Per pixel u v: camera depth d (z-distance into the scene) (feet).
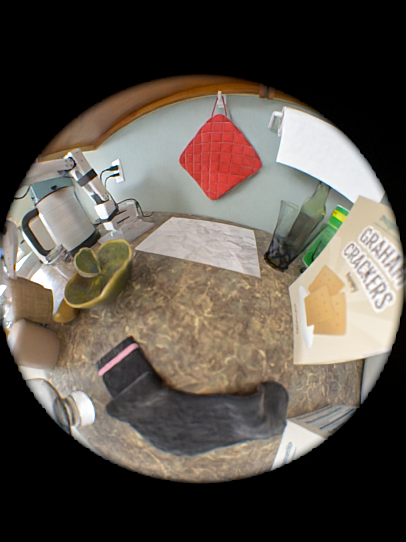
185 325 0.444
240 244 0.835
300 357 0.287
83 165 0.251
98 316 0.425
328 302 0.250
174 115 0.354
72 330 0.342
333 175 0.211
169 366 0.334
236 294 0.547
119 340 0.372
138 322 0.436
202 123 0.411
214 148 0.549
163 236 0.886
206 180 0.820
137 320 0.441
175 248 0.773
